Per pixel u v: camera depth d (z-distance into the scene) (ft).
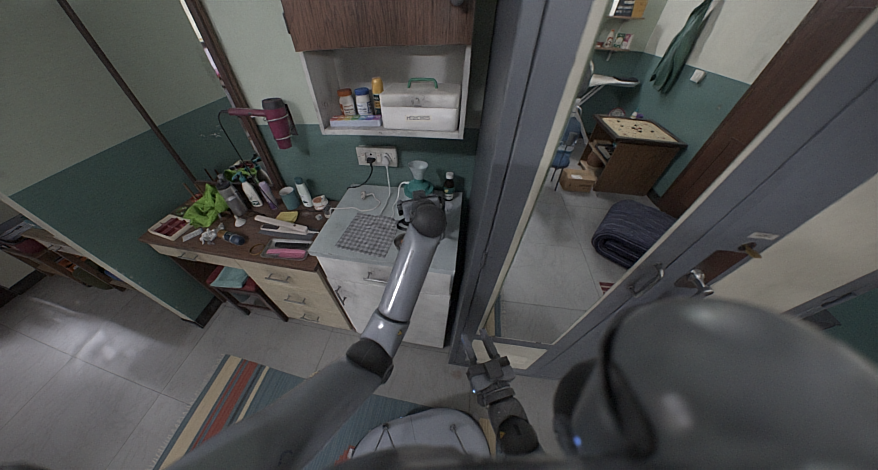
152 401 3.979
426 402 3.996
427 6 1.647
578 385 0.646
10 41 2.169
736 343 0.320
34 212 2.544
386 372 1.442
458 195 3.483
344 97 2.648
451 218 3.134
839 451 0.219
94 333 4.919
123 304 5.472
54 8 2.427
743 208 1.190
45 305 5.467
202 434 3.641
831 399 0.243
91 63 2.847
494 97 1.494
